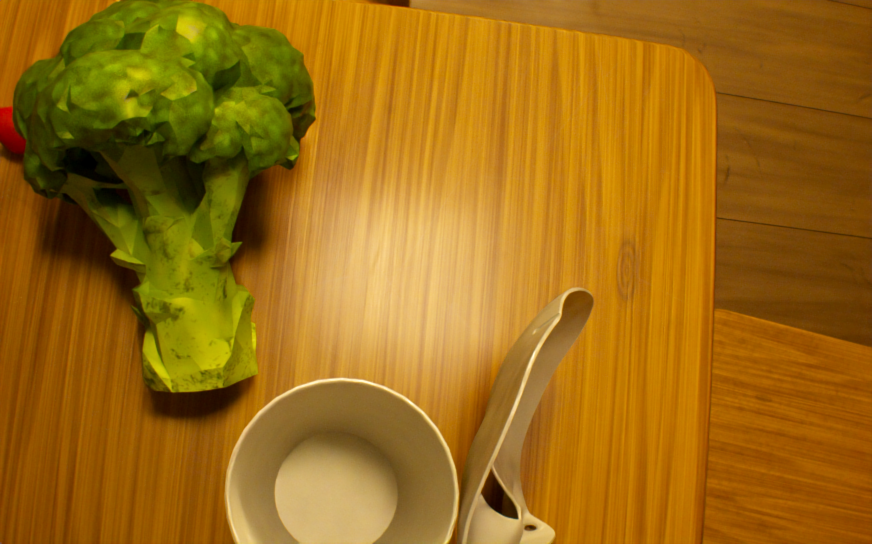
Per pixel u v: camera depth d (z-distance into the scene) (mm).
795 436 832
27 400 490
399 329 518
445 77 549
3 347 494
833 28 1439
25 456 484
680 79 564
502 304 526
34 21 532
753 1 1433
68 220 512
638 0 1411
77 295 504
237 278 515
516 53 557
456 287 526
